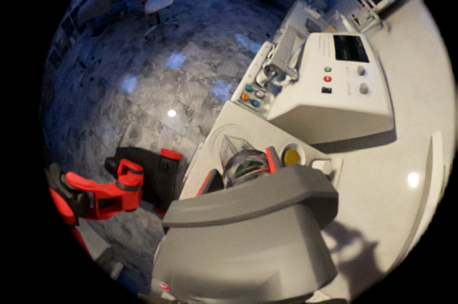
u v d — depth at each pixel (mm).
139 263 439
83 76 745
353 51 334
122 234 556
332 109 305
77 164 518
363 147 369
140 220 749
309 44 476
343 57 347
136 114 1028
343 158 443
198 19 1528
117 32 1057
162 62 1233
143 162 827
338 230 264
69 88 565
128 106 1008
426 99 115
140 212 784
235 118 402
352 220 245
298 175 56
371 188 253
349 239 199
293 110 399
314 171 63
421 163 99
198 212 57
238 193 62
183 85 1257
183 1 1551
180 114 1184
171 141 1098
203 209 59
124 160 672
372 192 241
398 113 248
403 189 131
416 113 162
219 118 387
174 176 915
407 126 196
